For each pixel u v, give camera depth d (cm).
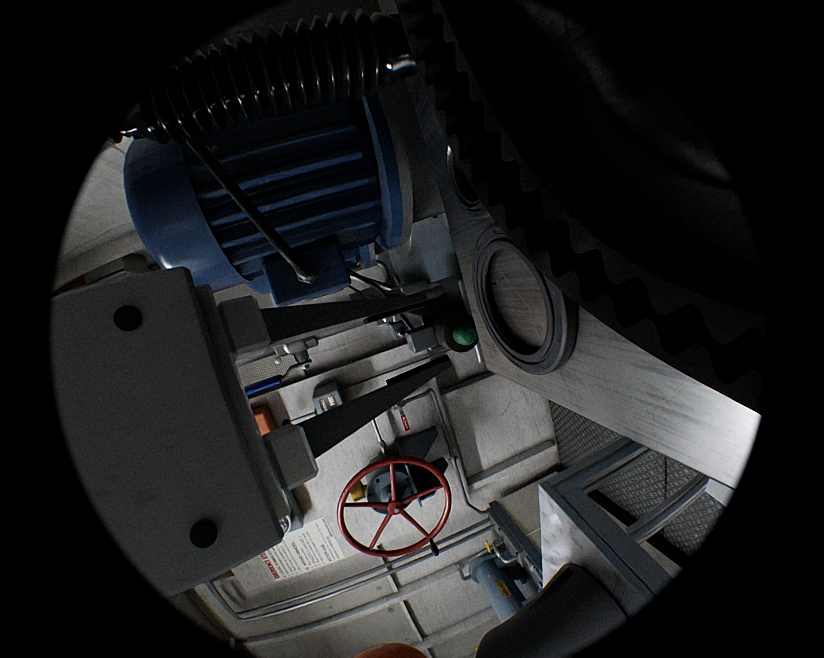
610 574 37.5
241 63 12.8
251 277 41.1
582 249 8.3
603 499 151.1
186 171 28.7
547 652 35.5
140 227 29.1
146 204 28.3
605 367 12.8
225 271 36.2
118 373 6.3
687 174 7.1
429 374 13.0
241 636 150.7
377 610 163.4
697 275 6.1
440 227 58.4
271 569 144.9
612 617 35.2
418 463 117.0
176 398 6.9
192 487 6.6
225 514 6.8
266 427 127.0
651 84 6.8
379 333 150.2
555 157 9.4
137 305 6.8
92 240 72.8
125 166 27.8
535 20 9.2
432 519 161.9
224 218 31.5
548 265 9.6
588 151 9.6
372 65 14.9
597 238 7.7
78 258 76.9
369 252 73.2
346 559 158.6
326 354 145.7
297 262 30.0
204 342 7.5
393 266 110.0
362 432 146.7
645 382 11.0
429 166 37.2
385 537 156.9
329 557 151.1
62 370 5.6
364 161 34.5
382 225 42.1
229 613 138.3
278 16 31.7
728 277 5.7
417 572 173.6
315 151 32.7
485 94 9.9
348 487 112.0
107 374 6.2
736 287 5.4
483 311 21.1
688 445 9.7
